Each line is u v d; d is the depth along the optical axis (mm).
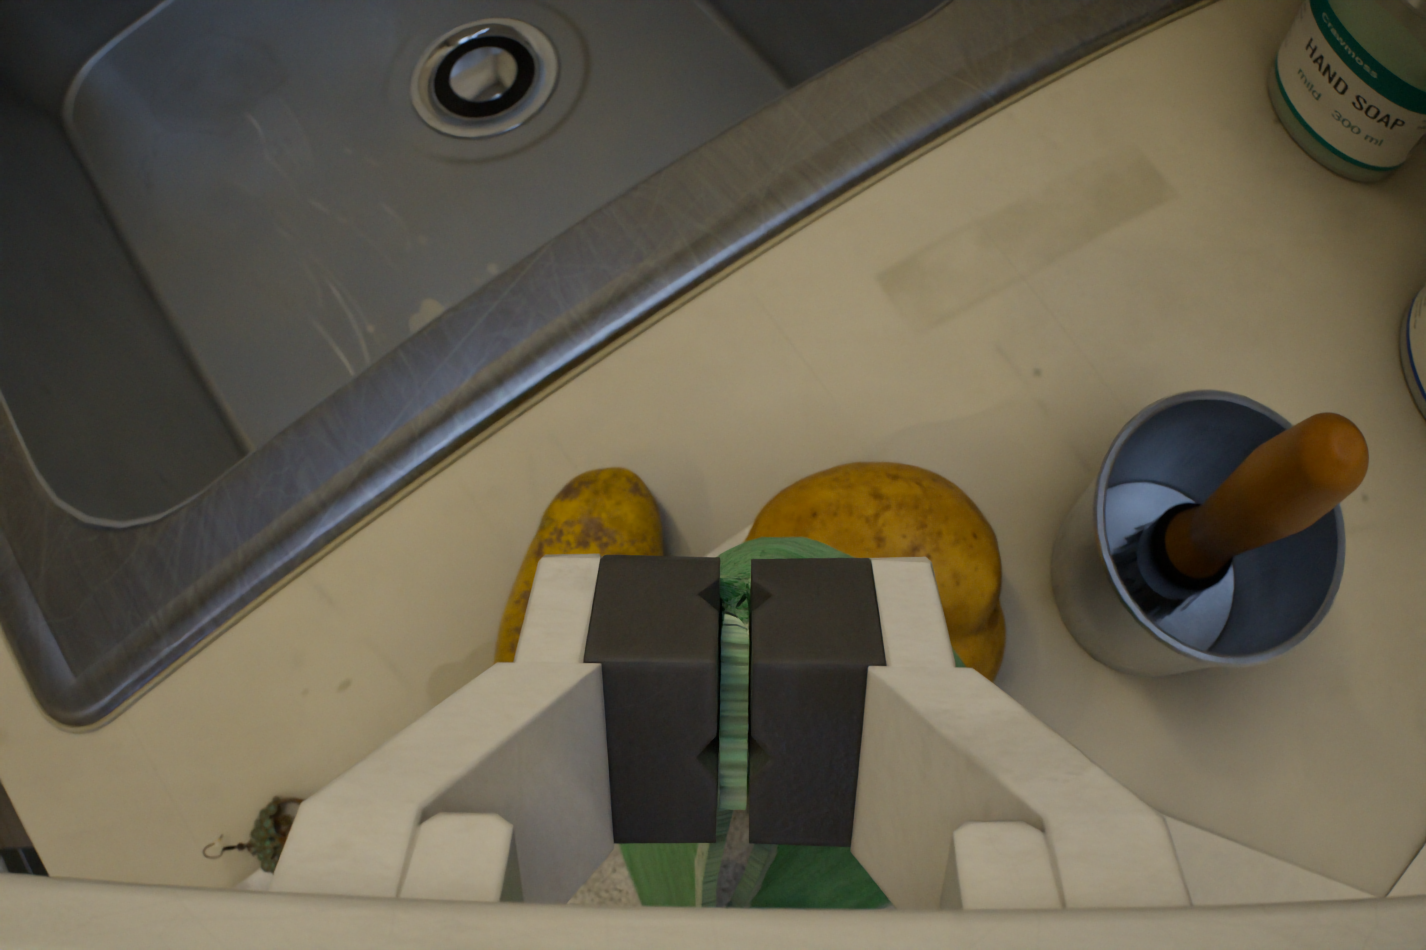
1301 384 362
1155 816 72
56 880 62
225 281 681
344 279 671
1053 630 368
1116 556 354
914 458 377
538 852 90
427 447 391
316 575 397
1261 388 364
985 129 381
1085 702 365
